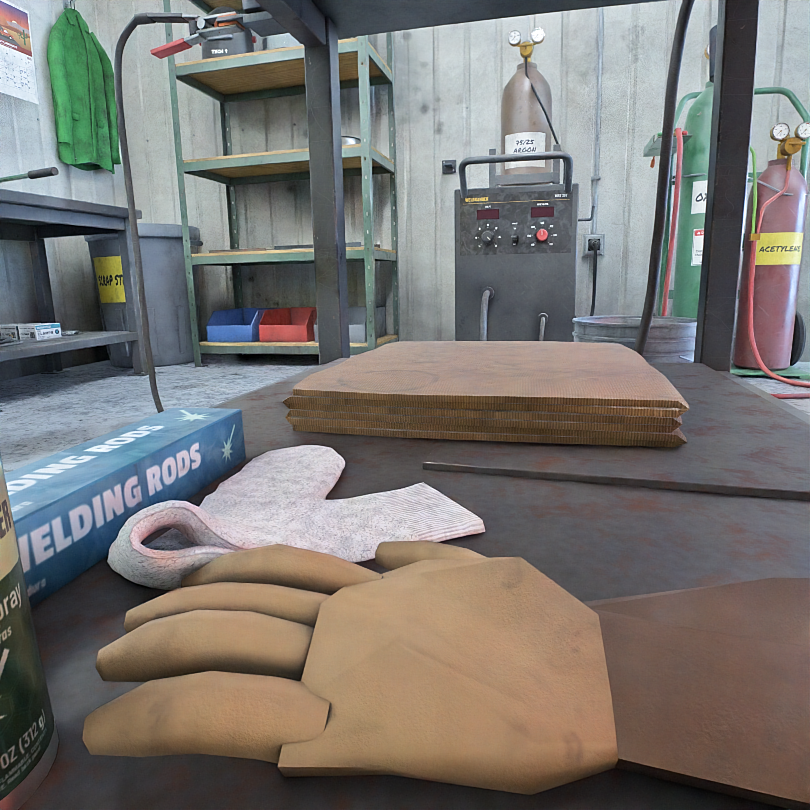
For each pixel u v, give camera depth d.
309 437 0.549
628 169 2.609
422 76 2.729
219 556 0.245
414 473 0.441
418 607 0.205
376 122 2.837
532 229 1.871
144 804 0.160
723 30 0.850
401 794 0.163
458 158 2.772
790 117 2.399
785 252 2.133
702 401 0.668
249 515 0.323
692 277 2.230
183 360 2.930
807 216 2.465
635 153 2.580
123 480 0.325
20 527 0.254
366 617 0.186
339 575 0.231
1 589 0.154
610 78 2.537
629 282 2.706
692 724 0.158
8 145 2.513
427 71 2.718
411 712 0.156
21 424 1.695
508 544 0.319
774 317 2.191
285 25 0.908
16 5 2.501
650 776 0.157
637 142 2.568
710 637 0.183
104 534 0.310
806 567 0.284
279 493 0.382
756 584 0.215
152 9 2.976
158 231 2.696
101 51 2.903
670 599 0.214
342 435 0.554
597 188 2.633
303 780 0.168
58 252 2.817
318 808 0.159
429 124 2.770
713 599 0.211
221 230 3.155
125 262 2.484
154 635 0.192
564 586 0.274
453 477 0.430
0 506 0.157
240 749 0.160
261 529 0.296
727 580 0.274
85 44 2.778
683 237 2.244
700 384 0.773
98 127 2.943
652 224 2.627
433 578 0.227
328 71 1.001
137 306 2.538
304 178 2.928
